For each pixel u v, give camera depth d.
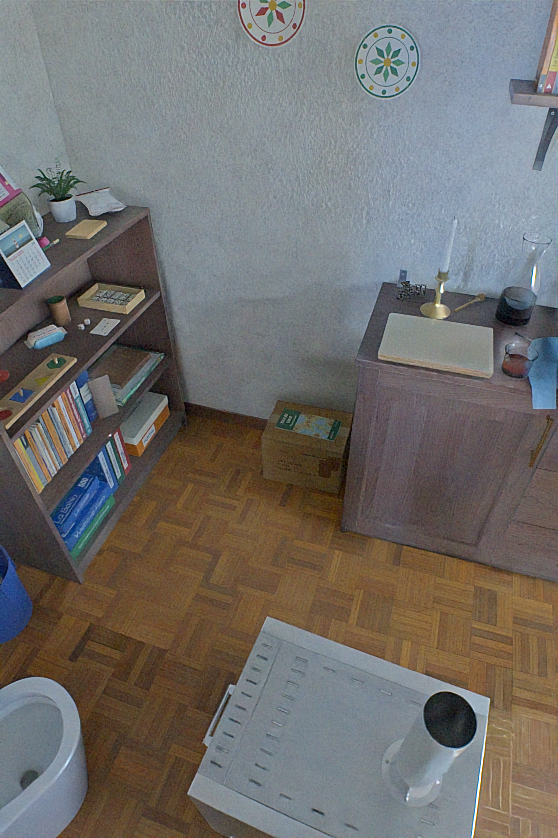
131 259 1.814
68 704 1.150
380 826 0.869
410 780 0.846
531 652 1.544
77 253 1.412
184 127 1.534
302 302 1.814
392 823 0.871
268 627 1.154
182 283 1.923
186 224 1.753
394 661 1.535
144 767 1.327
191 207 1.705
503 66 1.192
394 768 0.902
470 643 1.572
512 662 1.524
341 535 1.882
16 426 1.325
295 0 1.227
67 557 1.624
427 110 1.307
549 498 1.441
